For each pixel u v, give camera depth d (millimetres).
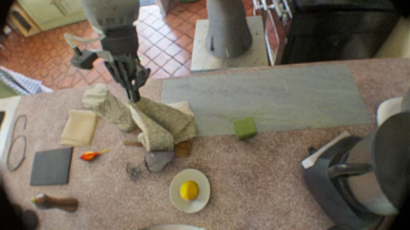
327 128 598
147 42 2202
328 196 428
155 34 2248
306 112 633
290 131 613
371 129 572
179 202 551
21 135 761
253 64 897
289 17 885
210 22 846
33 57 2492
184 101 678
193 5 2413
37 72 2303
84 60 301
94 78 2061
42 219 579
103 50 345
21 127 789
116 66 390
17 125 799
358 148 344
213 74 764
